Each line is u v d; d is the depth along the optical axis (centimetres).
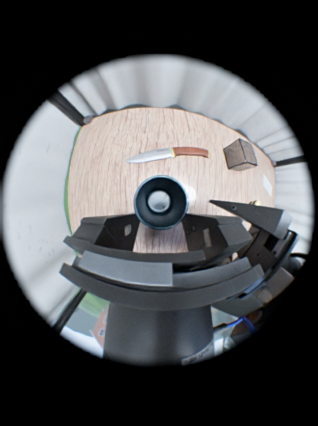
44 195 11.7
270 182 18.9
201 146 18.4
